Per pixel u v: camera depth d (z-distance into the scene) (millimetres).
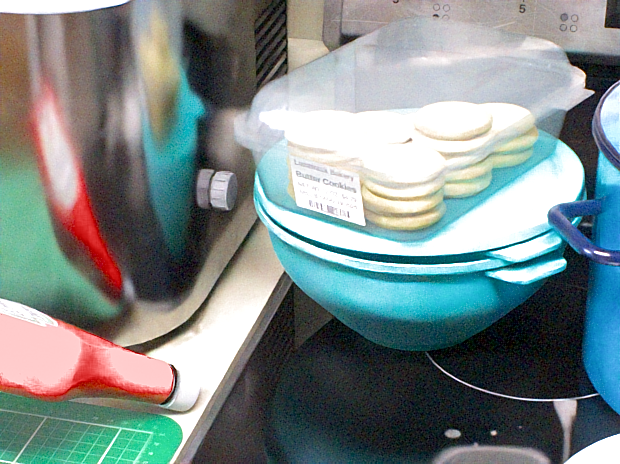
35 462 927
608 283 923
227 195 1032
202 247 1034
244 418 958
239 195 1102
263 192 980
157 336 1023
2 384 853
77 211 955
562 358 1006
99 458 929
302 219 944
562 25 1073
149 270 991
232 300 1090
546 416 950
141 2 904
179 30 940
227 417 959
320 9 1233
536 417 949
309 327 1048
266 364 1010
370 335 1005
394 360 1009
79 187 947
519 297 964
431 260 926
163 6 918
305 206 935
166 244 991
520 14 1080
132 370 924
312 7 1235
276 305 1076
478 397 970
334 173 903
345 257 927
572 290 1080
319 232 932
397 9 1103
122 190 955
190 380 958
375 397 973
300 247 947
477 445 926
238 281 1112
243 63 1071
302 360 1013
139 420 962
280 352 1022
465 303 942
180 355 1030
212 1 989
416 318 951
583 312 1054
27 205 959
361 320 974
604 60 1082
